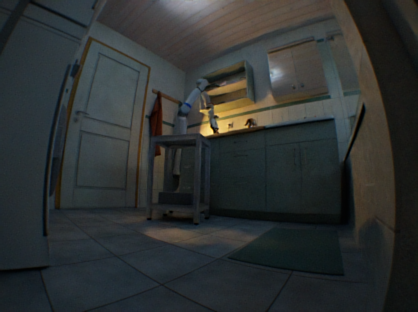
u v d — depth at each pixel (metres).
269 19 1.941
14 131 0.396
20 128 0.411
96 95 1.911
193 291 0.453
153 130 2.469
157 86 2.706
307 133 1.410
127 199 2.164
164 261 0.662
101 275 0.480
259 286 0.475
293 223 1.407
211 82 2.815
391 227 0.156
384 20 0.161
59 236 0.768
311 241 0.868
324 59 1.787
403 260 0.131
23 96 0.414
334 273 0.482
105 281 0.449
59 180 1.558
